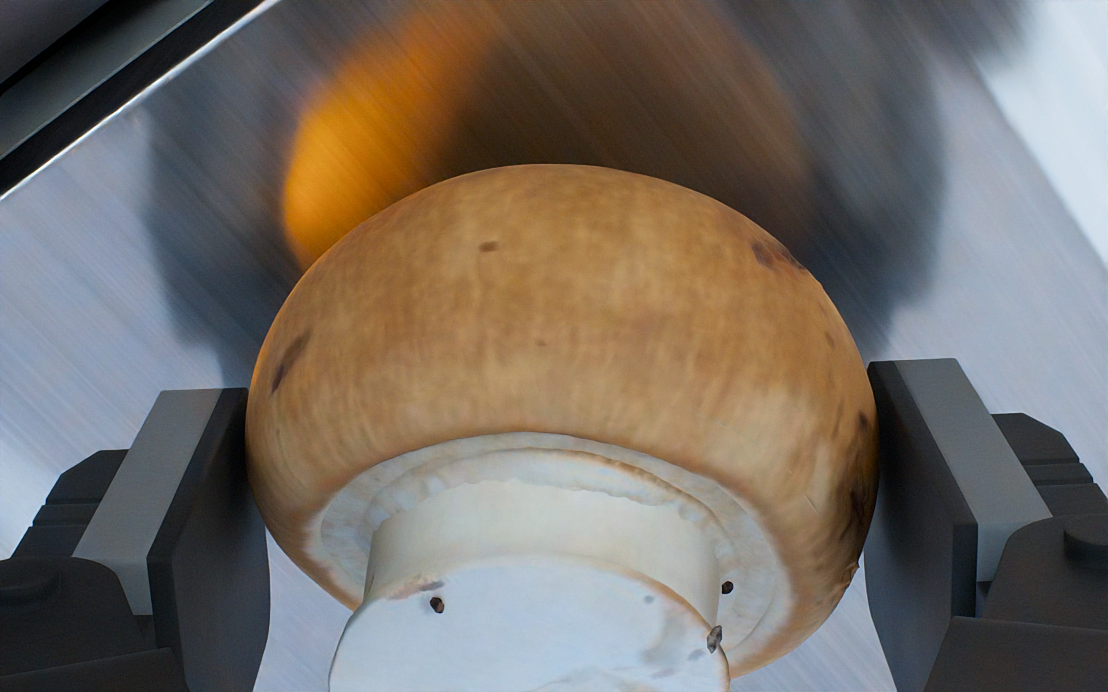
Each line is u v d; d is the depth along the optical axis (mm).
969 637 98
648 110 161
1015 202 166
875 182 165
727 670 142
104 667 99
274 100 160
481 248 138
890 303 171
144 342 172
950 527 128
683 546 142
